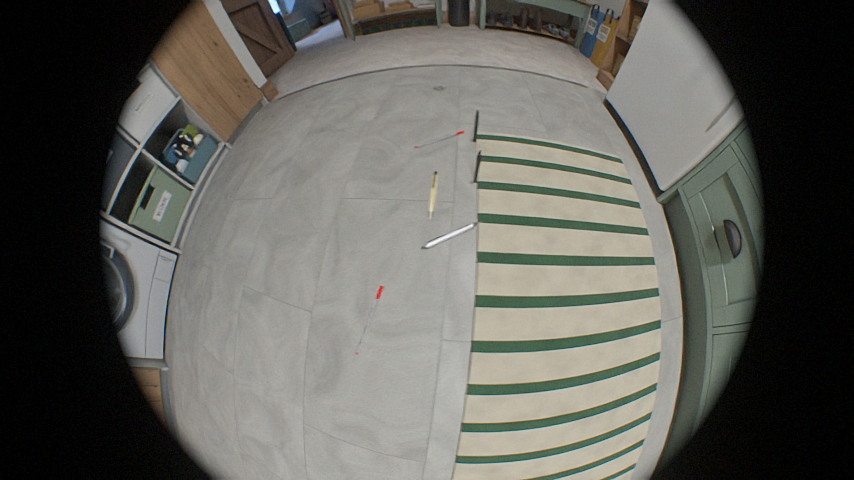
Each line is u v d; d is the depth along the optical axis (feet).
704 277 0.640
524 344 1.039
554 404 0.836
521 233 1.327
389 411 0.937
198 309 1.255
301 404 0.938
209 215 1.815
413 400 0.967
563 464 0.584
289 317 1.222
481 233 1.356
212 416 0.712
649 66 0.894
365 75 2.623
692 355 0.573
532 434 0.764
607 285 1.100
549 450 0.675
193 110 1.378
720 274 0.469
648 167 1.499
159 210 1.164
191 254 1.588
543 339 1.034
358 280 1.309
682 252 1.007
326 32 6.638
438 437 0.841
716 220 0.554
